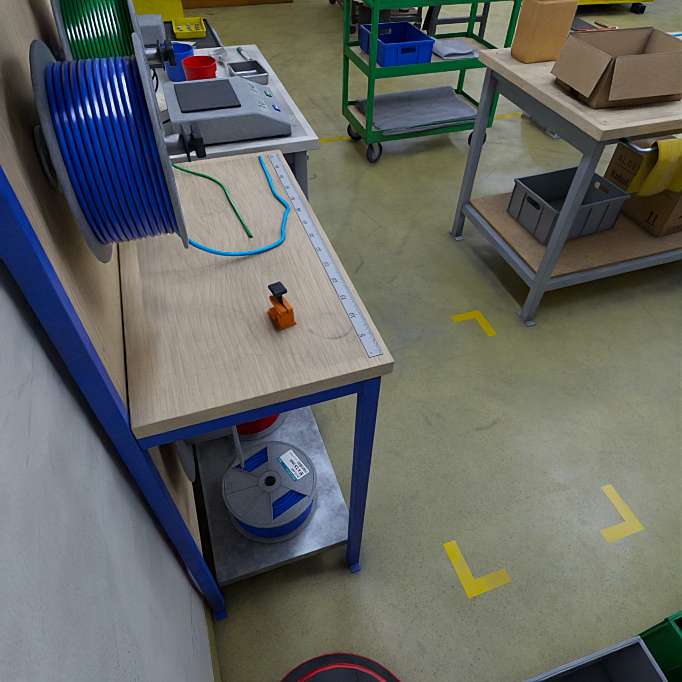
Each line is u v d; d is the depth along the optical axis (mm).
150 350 804
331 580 1422
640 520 1567
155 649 727
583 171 1651
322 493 1463
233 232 1031
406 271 2380
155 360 790
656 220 2222
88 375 609
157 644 745
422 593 1405
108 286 808
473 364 1991
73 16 756
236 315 864
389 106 3144
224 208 1091
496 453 1717
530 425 1799
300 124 1387
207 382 763
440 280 2341
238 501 1325
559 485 1641
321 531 1387
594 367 1996
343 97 3127
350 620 1354
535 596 1407
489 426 1792
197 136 637
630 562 1477
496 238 2240
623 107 1625
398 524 1538
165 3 3748
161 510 886
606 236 2244
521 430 1784
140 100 544
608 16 5497
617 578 1446
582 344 2081
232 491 1342
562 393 1902
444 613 1371
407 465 1677
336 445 1723
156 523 941
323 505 1438
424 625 1350
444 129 3044
